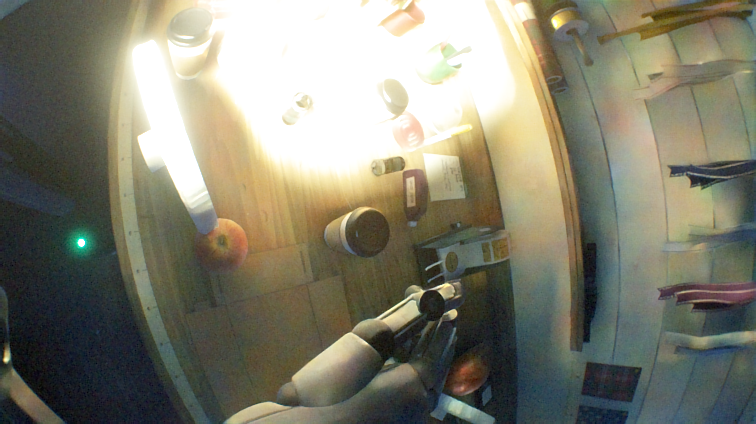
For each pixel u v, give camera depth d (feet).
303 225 1.296
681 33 0.584
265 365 1.081
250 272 1.107
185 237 0.949
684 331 0.873
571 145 1.446
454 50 1.805
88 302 2.059
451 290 0.470
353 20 1.565
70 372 1.560
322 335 1.280
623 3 0.814
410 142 1.710
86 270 2.109
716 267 0.700
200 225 0.644
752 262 0.448
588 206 1.434
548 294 1.826
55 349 1.470
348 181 1.477
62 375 1.431
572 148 1.445
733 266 0.584
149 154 0.590
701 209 0.784
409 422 0.313
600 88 1.177
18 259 1.216
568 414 1.617
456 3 1.837
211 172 1.040
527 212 1.879
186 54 0.756
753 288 0.377
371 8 1.416
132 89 0.782
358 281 1.453
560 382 1.760
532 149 1.740
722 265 0.660
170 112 0.436
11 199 0.597
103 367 1.999
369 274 1.501
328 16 1.481
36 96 1.320
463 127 1.514
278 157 1.244
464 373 1.638
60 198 1.283
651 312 1.102
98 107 2.239
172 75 0.909
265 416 0.256
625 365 1.239
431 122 1.947
